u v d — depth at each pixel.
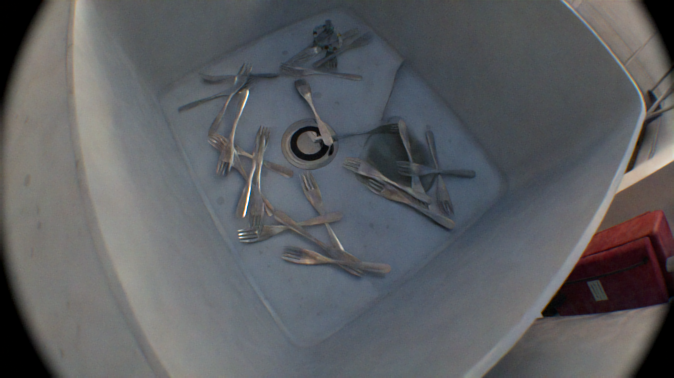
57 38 0.173
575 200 0.209
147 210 0.211
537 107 0.381
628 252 0.432
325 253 0.442
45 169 0.133
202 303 0.210
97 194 0.141
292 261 0.430
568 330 0.198
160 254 0.190
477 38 0.408
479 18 0.383
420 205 0.477
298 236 0.447
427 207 0.475
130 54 0.388
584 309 0.614
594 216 0.157
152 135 0.343
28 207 0.122
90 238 0.125
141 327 0.114
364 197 0.476
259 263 0.427
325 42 0.581
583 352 0.144
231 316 0.252
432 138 0.521
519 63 0.369
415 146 0.514
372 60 0.574
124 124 0.249
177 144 0.474
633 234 0.444
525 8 0.310
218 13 0.458
